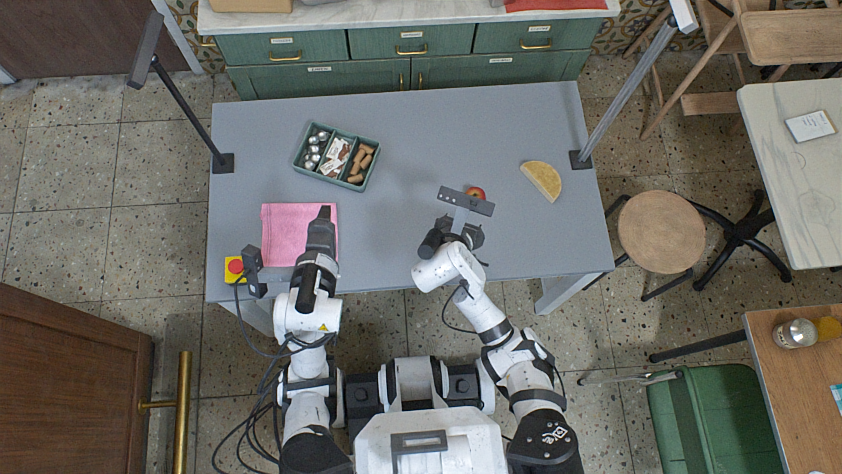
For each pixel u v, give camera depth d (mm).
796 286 2358
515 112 1744
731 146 2565
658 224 1953
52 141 2502
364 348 2238
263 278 1125
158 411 2145
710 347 1817
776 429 1465
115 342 1851
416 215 1628
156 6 2205
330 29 1680
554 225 1627
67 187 2432
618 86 2656
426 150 1696
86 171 2458
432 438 986
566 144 1712
